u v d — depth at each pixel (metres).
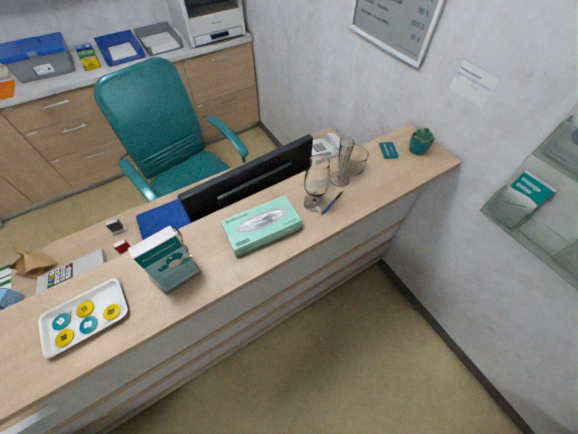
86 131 2.054
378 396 1.573
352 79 1.453
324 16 1.432
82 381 0.880
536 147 0.866
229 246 0.886
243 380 1.617
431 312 1.733
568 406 1.177
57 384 0.670
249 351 1.704
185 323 0.986
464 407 1.544
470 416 1.521
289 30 1.750
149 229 1.326
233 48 2.198
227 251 0.875
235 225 0.872
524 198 0.940
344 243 1.297
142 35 2.158
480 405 1.549
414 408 1.541
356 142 1.651
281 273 1.139
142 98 1.593
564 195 0.855
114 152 2.274
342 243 1.282
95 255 1.211
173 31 2.126
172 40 2.124
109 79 1.452
